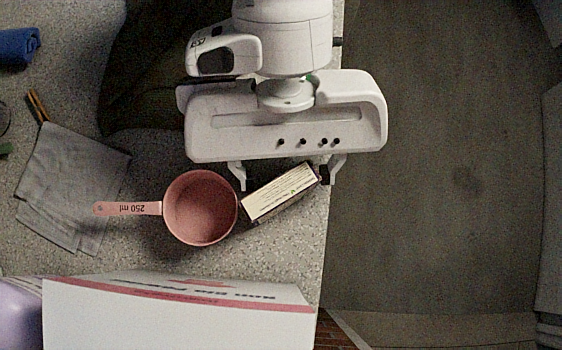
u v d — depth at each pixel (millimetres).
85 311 280
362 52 1538
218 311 282
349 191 1459
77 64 566
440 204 1455
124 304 282
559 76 1545
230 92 408
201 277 500
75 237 526
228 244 531
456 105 1512
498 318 1391
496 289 1408
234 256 529
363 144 445
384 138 440
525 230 1441
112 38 572
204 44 370
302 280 525
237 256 529
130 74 541
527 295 1402
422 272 1418
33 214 530
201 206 536
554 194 1373
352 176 1467
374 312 1398
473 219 1447
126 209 484
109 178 539
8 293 328
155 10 543
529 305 1396
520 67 1544
